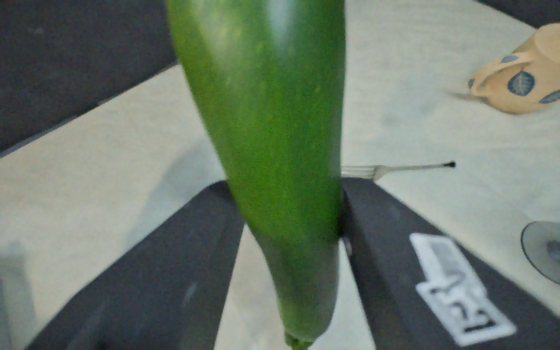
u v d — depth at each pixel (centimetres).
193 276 5.6
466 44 37.2
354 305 22.5
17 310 24.4
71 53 30.1
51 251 26.9
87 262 26.1
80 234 27.6
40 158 33.0
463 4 41.7
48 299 24.7
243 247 25.6
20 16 25.1
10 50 26.7
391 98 33.4
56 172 31.8
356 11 43.0
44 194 30.4
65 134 34.7
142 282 5.6
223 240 7.3
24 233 28.1
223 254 7.2
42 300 24.7
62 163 32.3
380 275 5.5
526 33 37.3
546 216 24.9
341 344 21.2
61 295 24.7
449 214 25.7
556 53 28.4
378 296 5.6
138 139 33.3
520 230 24.4
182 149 32.0
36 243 27.5
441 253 5.8
